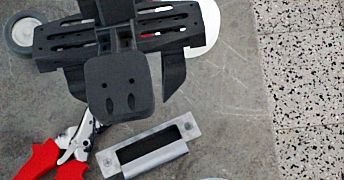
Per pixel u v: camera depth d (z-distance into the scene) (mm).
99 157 613
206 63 679
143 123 656
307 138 1500
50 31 465
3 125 657
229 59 681
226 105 662
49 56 444
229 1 707
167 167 638
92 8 398
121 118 381
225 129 652
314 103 1532
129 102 375
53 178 636
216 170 636
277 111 1526
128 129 654
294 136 1502
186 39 463
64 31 463
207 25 654
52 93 670
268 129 651
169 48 464
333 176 1465
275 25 1611
